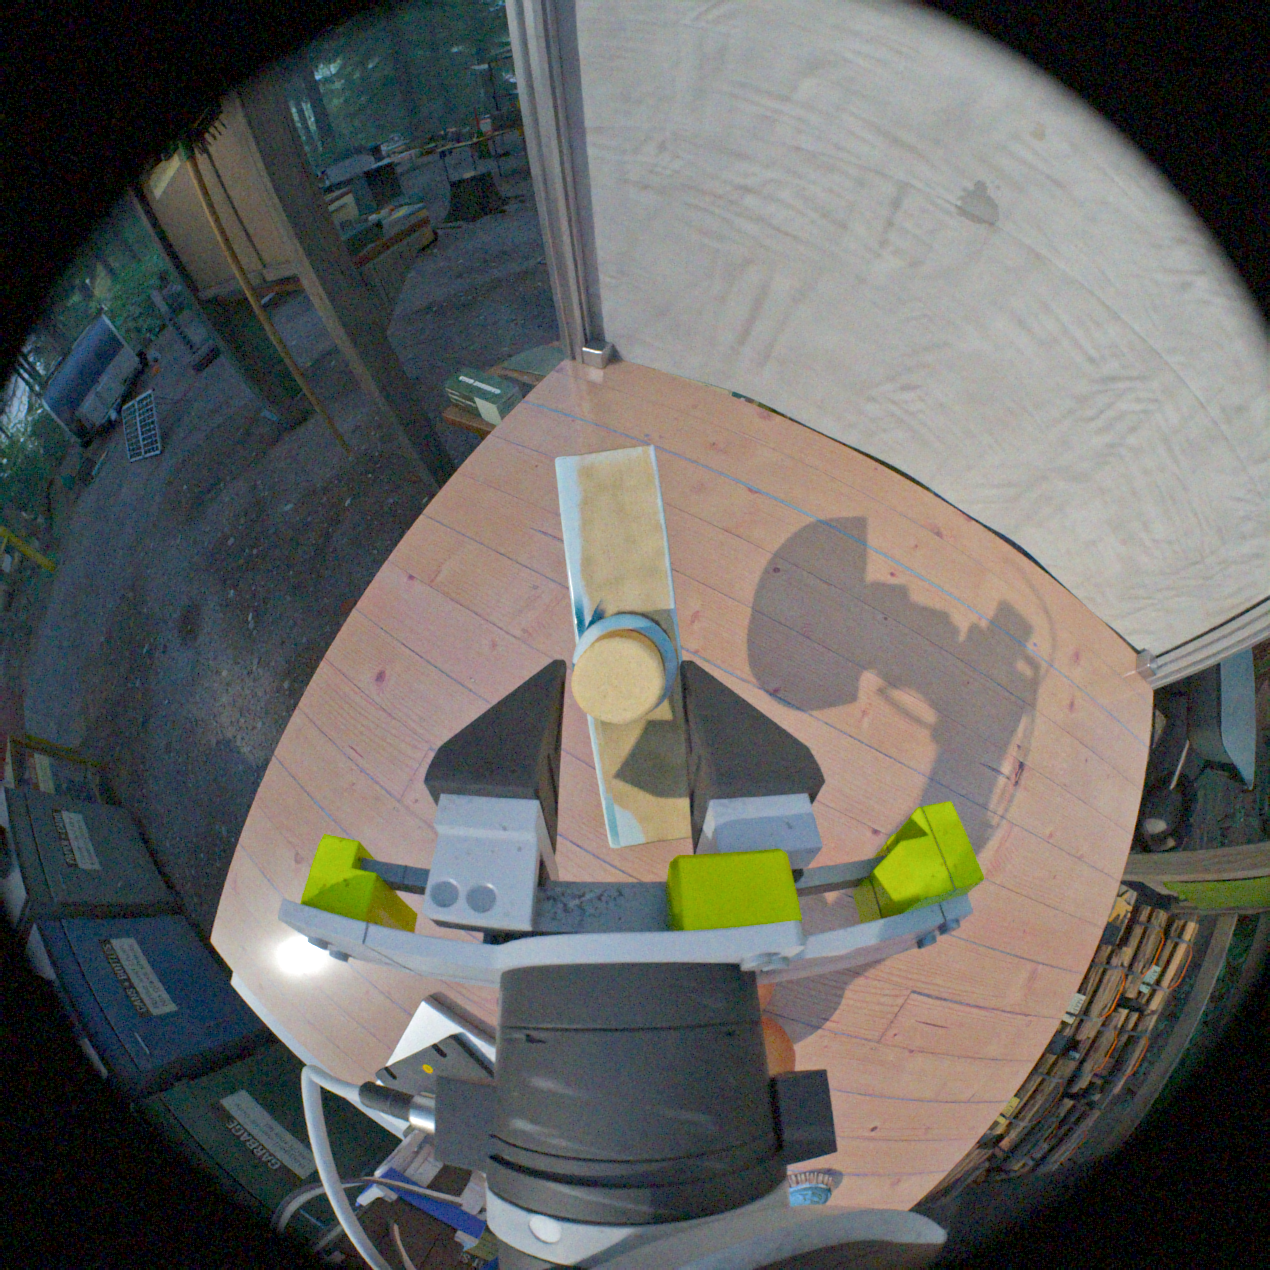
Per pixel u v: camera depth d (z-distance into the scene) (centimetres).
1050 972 26.7
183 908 98.4
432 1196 9.8
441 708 37.9
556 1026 5.4
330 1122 58.1
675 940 6.5
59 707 124.5
